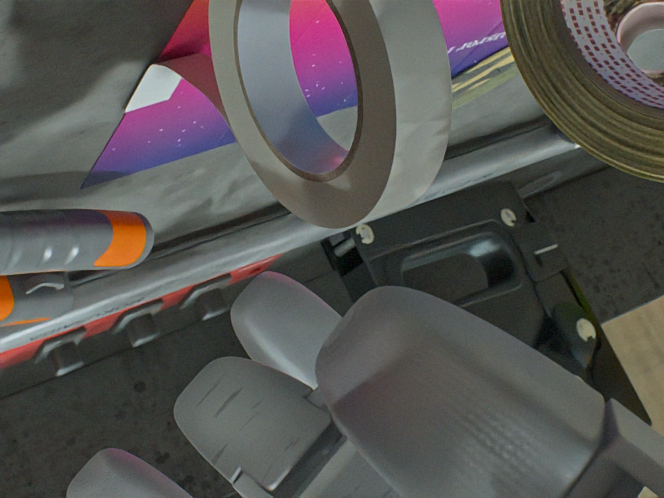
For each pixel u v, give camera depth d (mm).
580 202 944
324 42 417
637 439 154
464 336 157
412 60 275
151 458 753
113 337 719
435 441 154
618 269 933
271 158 323
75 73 350
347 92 481
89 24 325
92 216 420
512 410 153
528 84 348
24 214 401
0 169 393
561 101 342
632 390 792
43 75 342
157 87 385
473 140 663
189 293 666
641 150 330
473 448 153
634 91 336
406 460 156
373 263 712
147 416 762
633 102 329
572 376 164
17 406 736
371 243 717
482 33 488
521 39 348
